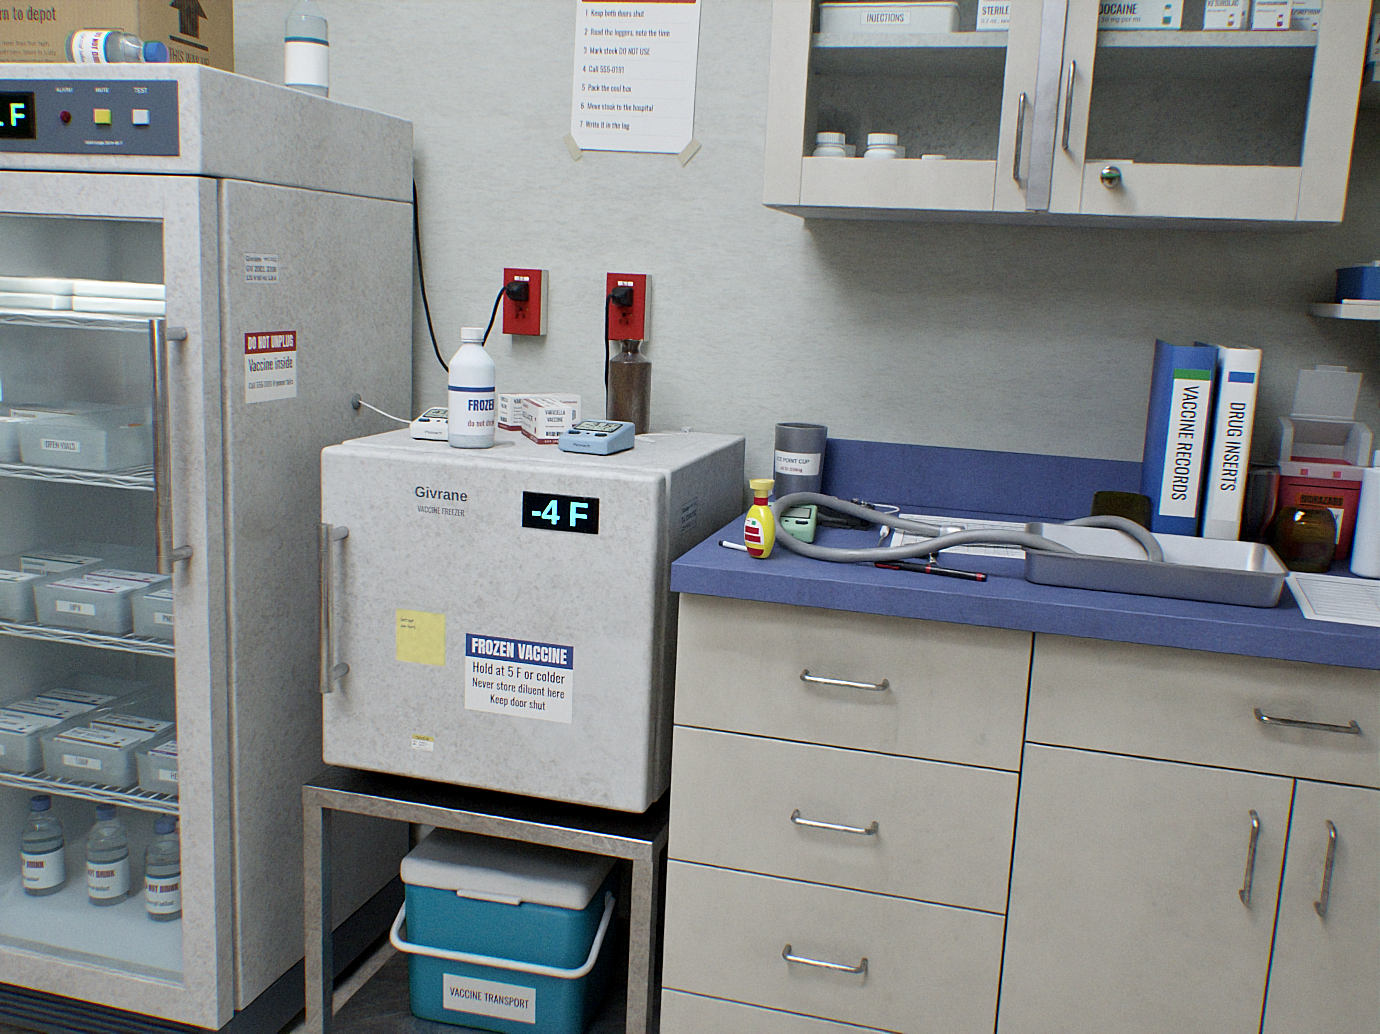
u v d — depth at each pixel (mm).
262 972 2041
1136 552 1763
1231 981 1585
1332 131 1644
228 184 1775
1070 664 1575
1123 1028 1632
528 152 2263
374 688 1872
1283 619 1501
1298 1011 1569
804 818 1702
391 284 2231
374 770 1897
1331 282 1955
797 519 1814
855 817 1682
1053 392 2090
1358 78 1627
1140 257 2022
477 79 2267
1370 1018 1548
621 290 2183
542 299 2274
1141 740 1567
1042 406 2099
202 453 1781
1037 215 1784
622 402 2099
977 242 2084
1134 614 1506
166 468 1736
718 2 2133
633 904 1799
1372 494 1730
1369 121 1907
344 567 1853
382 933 2487
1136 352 2046
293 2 2336
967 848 1648
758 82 2137
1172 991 1607
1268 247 1971
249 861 1977
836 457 2180
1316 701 1506
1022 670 1592
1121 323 2045
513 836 1827
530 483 1753
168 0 1989
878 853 1682
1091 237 2037
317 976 1965
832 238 2146
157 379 1711
